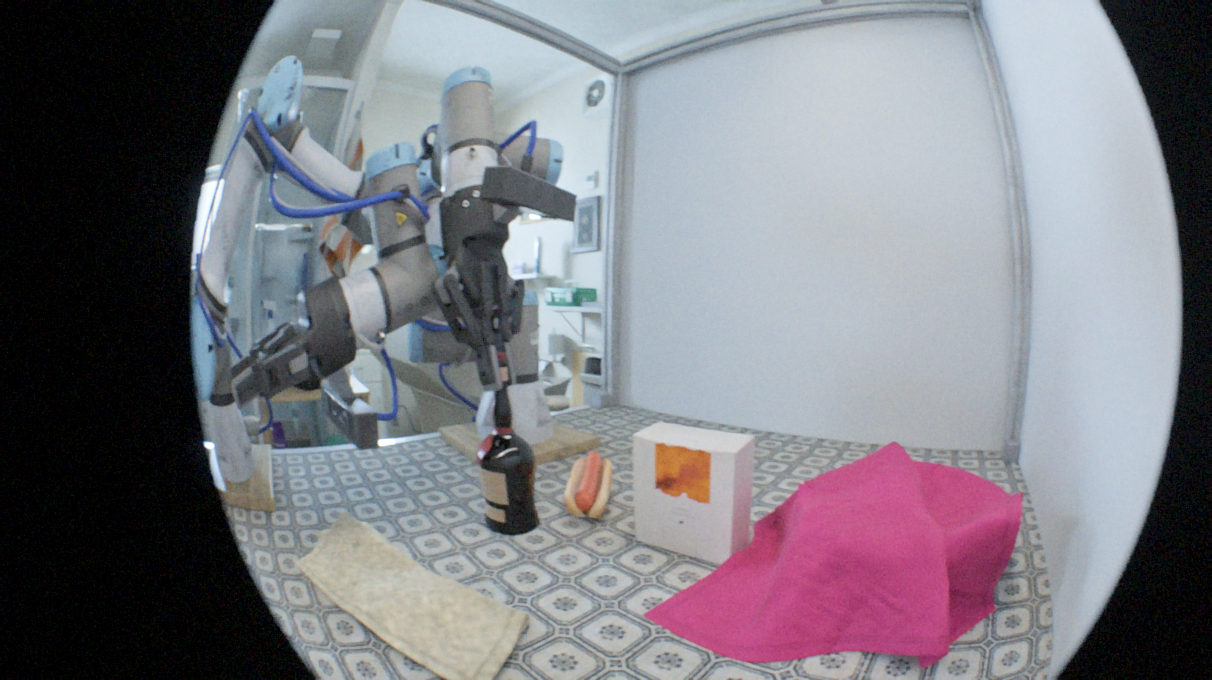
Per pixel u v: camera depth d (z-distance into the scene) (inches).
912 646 7.16
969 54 21.67
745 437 15.37
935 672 6.53
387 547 10.44
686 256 35.11
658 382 36.71
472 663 7.02
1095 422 7.37
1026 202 19.41
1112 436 5.63
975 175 22.59
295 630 3.19
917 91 24.46
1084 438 8.22
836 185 28.28
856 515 11.32
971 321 23.15
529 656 8.36
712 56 33.56
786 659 8.73
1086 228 8.92
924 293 25.03
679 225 35.47
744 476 14.76
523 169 14.22
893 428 26.08
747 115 31.94
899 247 25.94
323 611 5.66
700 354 34.43
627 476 22.44
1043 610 6.21
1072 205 10.34
